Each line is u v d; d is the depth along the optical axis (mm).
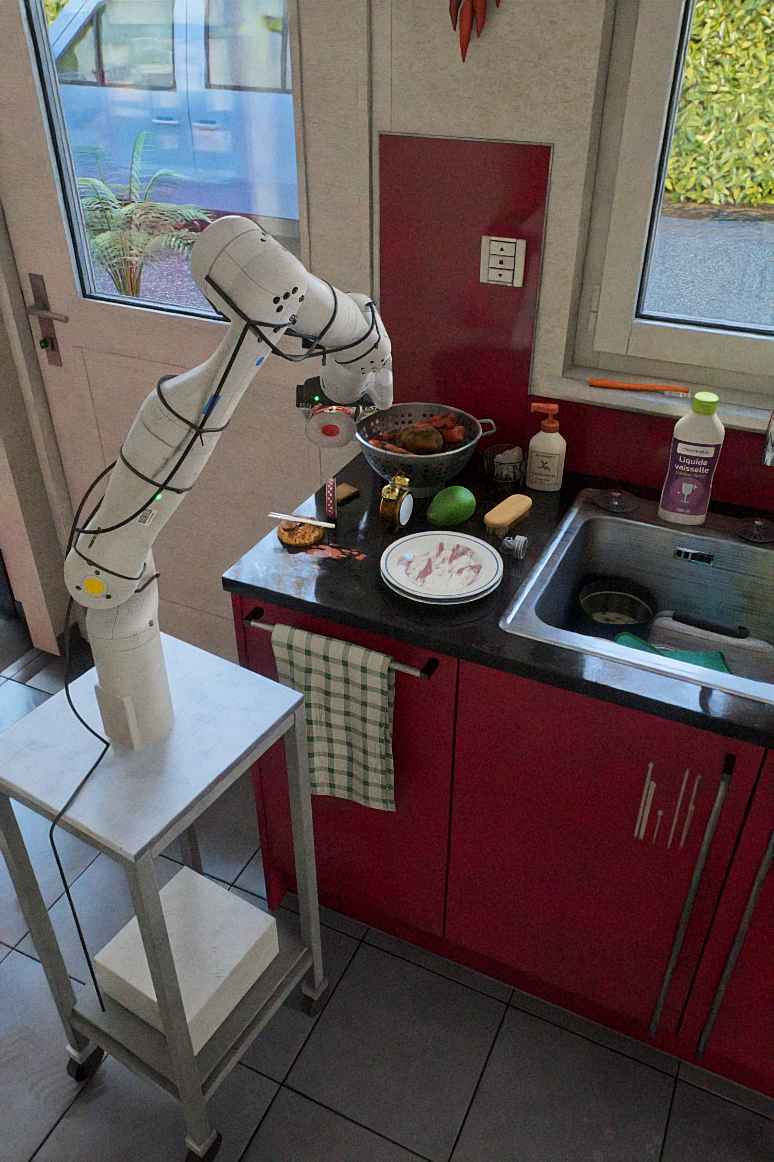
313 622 1502
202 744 1295
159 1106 1697
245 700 1371
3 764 1264
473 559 1517
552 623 1580
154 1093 1716
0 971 1923
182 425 994
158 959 1260
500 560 1493
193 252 921
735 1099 1706
